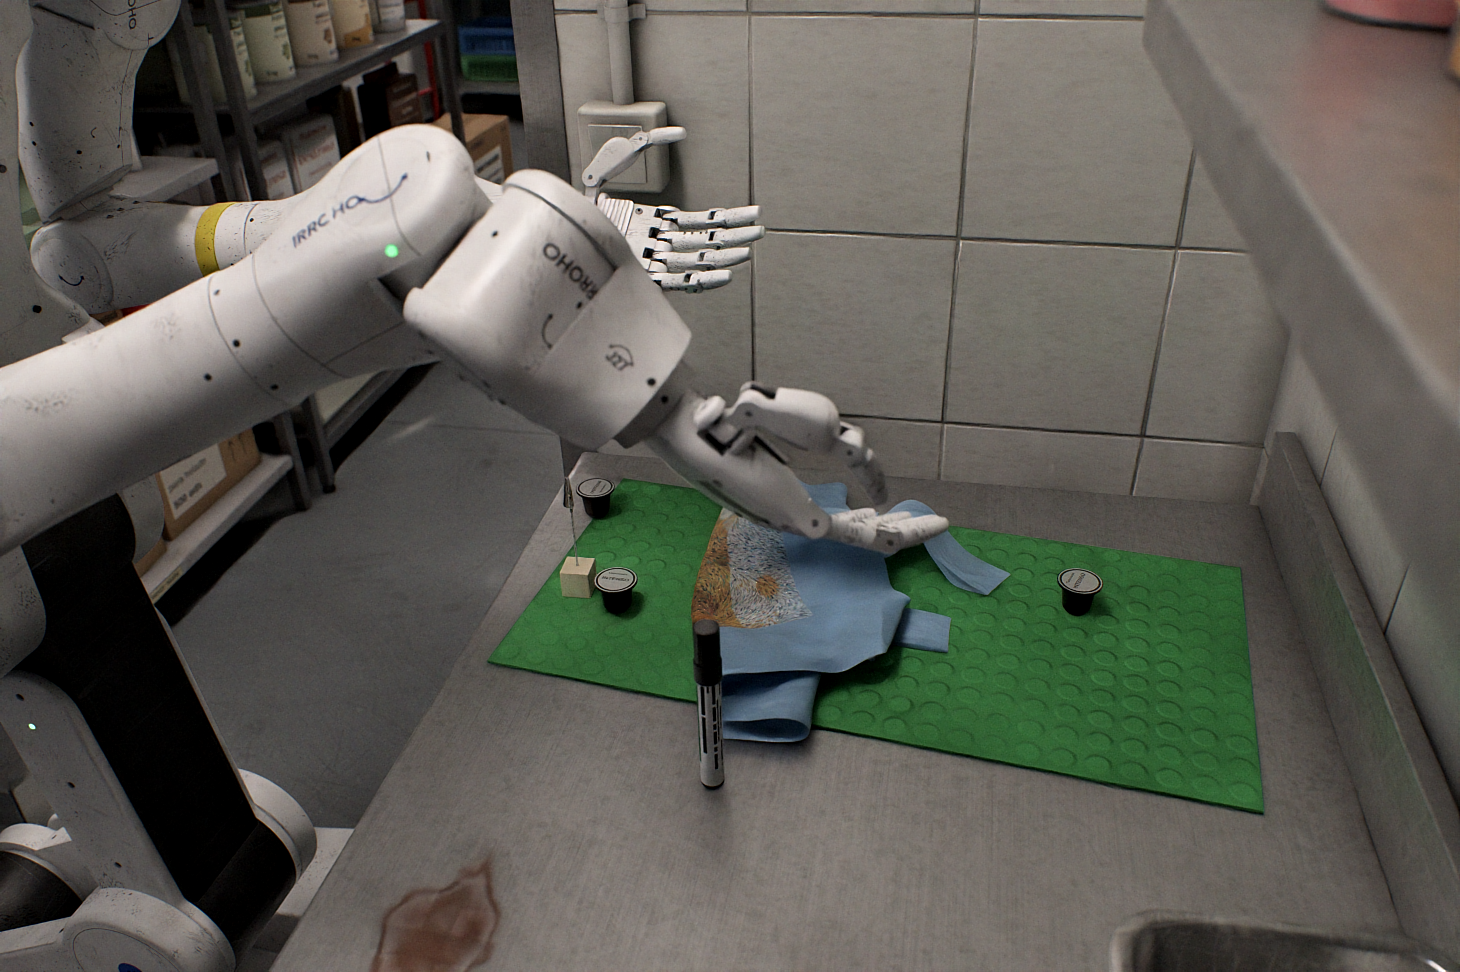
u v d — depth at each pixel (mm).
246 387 595
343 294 566
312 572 2612
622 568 989
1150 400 1179
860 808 797
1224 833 771
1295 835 768
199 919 1085
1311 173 280
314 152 2839
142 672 1027
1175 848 761
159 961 1067
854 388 1235
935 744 844
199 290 594
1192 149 1045
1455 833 664
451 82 3384
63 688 962
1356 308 224
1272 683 895
